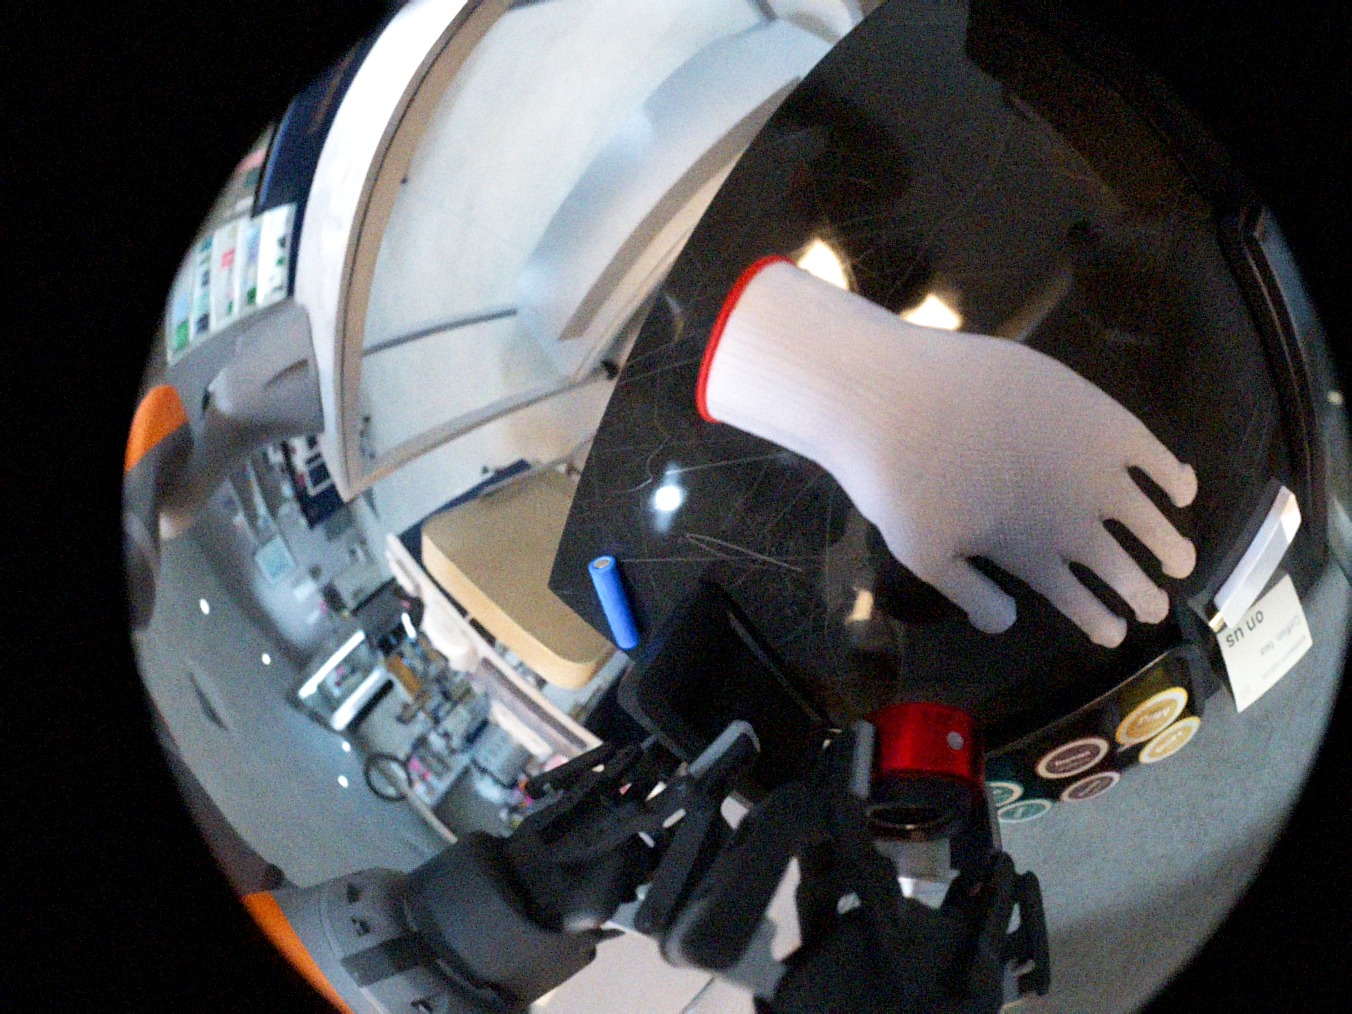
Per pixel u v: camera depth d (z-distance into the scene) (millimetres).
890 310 113
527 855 106
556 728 926
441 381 1544
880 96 67
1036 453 99
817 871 85
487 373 1392
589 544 235
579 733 942
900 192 88
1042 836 186
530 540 695
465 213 984
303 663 3315
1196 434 73
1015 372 91
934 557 134
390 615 3401
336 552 3600
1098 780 141
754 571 196
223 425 140
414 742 4487
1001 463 105
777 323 103
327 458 413
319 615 3560
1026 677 165
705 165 536
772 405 118
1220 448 67
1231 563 78
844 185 94
